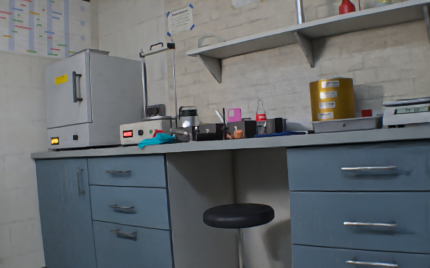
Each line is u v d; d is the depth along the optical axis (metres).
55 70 2.306
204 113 2.268
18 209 2.233
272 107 1.999
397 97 1.621
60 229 2.184
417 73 1.564
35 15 2.400
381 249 1.113
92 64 2.157
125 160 1.796
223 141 1.418
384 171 1.106
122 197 1.820
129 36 2.647
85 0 2.762
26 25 2.342
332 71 1.798
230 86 2.152
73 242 2.105
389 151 1.095
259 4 2.022
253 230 2.053
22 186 2.270
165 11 2.434
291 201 1.294
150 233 1.713
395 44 1.615
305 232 1.265
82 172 2.015
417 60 1.562
